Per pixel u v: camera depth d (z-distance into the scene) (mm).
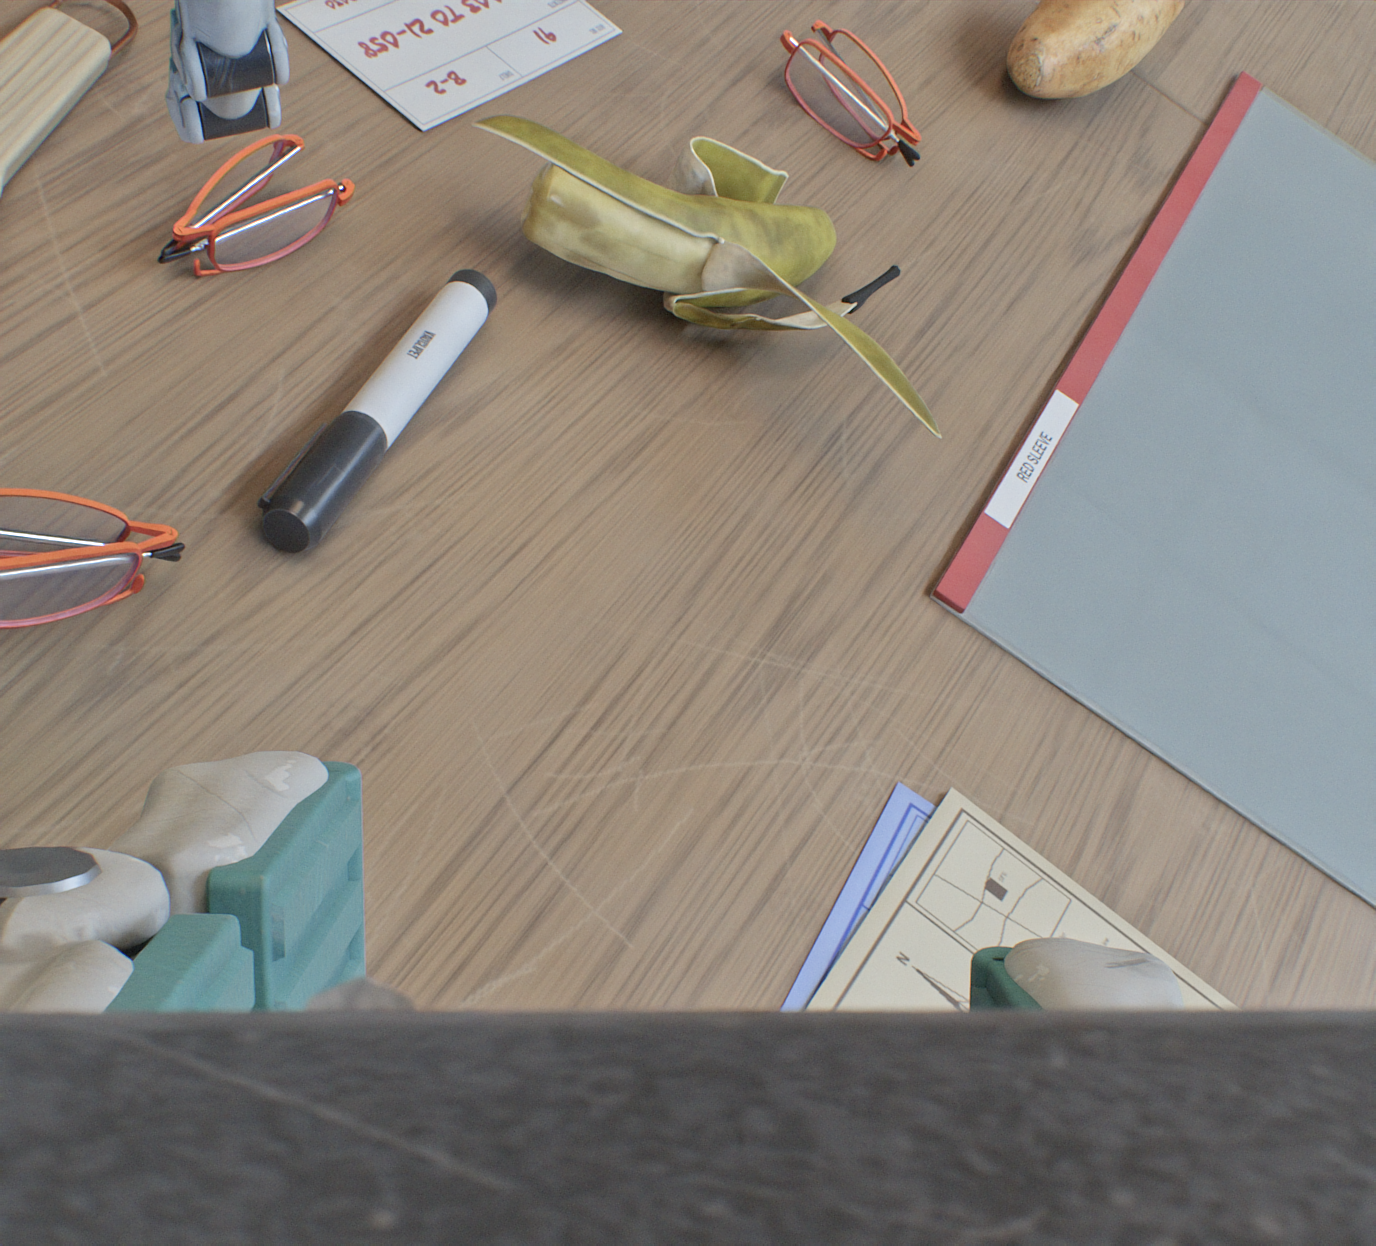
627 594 663
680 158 767
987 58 975
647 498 695
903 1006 603
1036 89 936
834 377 777
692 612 670
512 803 594
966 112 936
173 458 621
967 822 659
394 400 649
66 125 691
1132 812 697
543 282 742
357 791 146
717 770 633
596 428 706
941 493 760
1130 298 887
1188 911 679
